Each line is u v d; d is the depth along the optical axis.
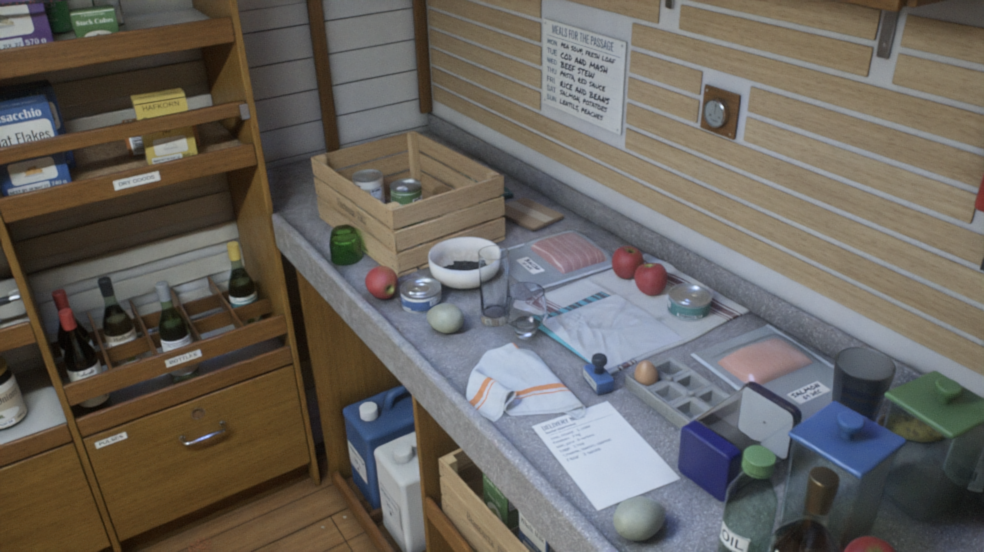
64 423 2.000
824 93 1.366
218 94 2.131
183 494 2.271
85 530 2.149
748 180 1.563
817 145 1.408
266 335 2.207
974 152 1.187
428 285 1.707
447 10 2.336
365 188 2.001
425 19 2.455
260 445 2.347
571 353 1.541
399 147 2.142
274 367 2.264
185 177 1.910
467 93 2.377
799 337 1.556
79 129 2.064
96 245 2.217
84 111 2.064
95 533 2.169
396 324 1.644
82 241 2.181
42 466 2.010
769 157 1.504
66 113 2.043
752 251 1.608
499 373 1.483
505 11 2.098
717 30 1.521
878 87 1.281
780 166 1.489
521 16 2.045
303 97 2.367
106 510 2.159
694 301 1.620
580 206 2.043
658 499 1.211
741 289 1.650
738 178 1.583
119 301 2.305
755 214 1.573
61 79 2.006
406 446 2.194
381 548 2.259
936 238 1.271
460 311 1.590
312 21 2.269
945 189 1.236
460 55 2.348
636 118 1.784
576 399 1.397
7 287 2.061
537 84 2.064
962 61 1.164
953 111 1.191
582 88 1.911
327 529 2.380
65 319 1.947
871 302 1.407
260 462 2.372
